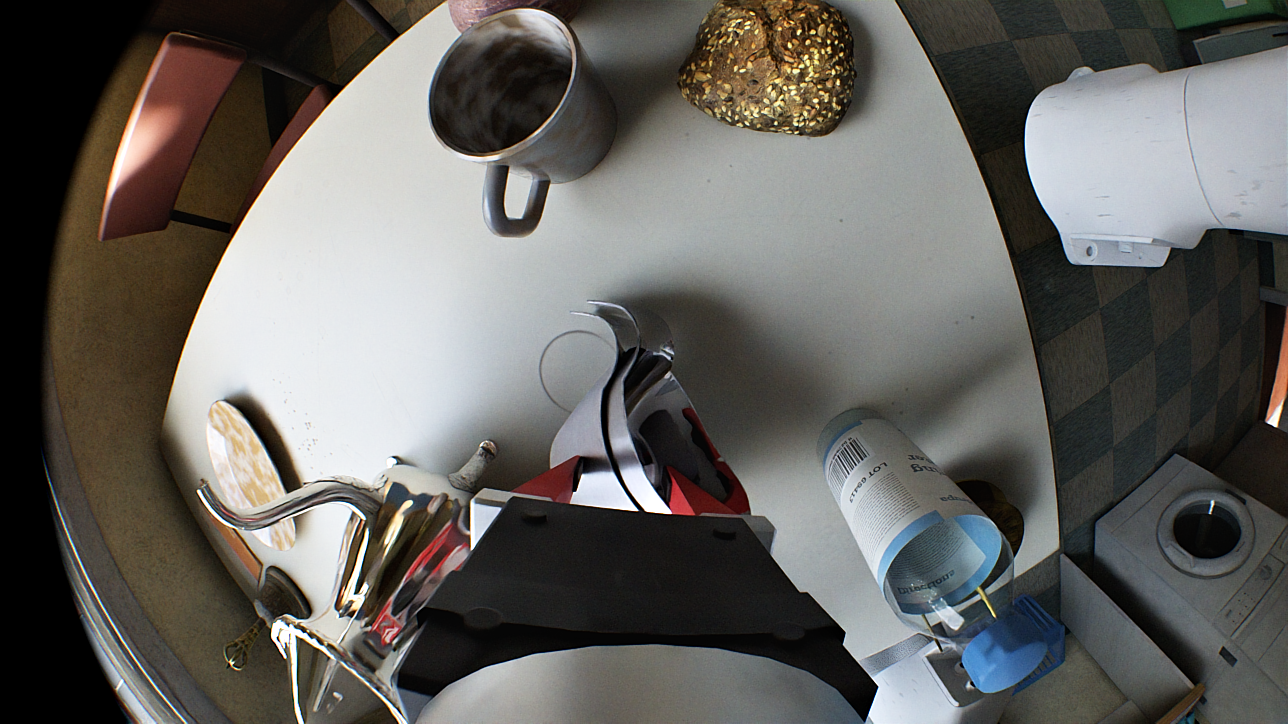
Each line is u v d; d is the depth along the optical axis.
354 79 0.180
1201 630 0.810
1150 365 1.255
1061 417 1.249
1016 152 0.972
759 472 0.318
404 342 0.253
